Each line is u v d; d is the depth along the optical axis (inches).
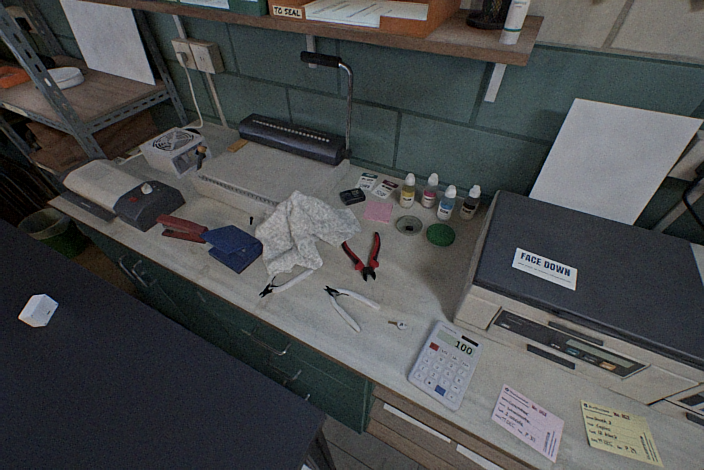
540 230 23.64
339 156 36.73
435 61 29.26
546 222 24.23
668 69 22.34
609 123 24.15
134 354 21.97
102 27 46.20
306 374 35.01
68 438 18.50
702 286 20.07
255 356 42.32
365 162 41.53
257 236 31.66
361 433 46.75
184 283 33.99
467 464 33.95
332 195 37.73
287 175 36.02
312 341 25.05
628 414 21.27
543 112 27.82
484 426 20.86
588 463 19.43
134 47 45.32
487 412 21.44
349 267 30.16
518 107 28.51
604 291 19.87
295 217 30.22
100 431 18.74
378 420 36.93
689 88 22.46
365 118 36.94
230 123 49.46
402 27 19.80
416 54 29.64
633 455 19.62
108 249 41.73
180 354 21.94
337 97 36.96
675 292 19.77
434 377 22.45
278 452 17.94
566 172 26.62
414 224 34.09
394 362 23.84
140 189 34.22
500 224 24.12
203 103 49.31
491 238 23.11
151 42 43.85
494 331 23.41
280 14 22.99
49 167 56.81
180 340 22.65
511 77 27.22
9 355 21.99
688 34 20.80
